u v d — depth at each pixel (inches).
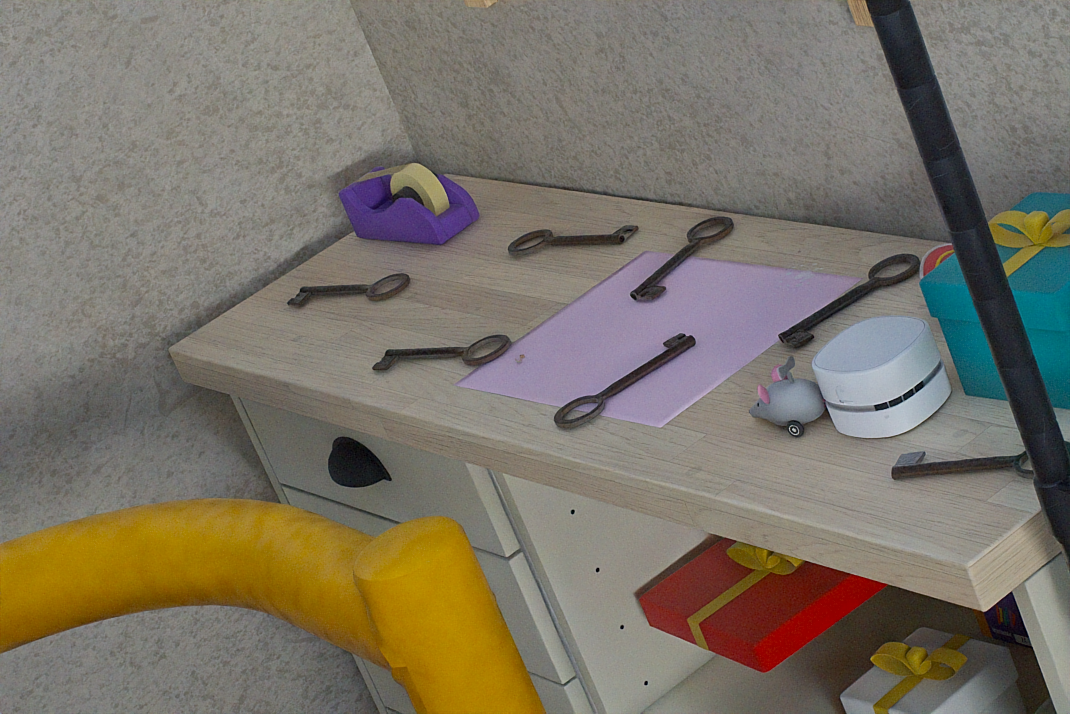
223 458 122.59
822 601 101.80
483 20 115.33
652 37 106.28
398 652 75.71
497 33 115.00
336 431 111.95
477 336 105.62
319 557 80.00
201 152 120.36
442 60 119.71
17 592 87.81
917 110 70.98
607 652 107.62
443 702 75.92
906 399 86.00
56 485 118.48
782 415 88.73
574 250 109.56
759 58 101.58
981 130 93.82
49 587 87.58
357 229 119.50
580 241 109.50
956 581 78.94
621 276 105.48
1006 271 83.73
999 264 72.78
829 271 98.84
